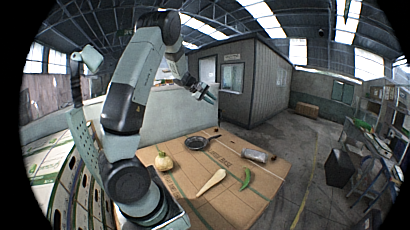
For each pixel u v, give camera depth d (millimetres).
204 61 5263
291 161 1728
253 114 2971
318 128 3039
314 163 1544
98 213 183
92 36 2564
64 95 2093
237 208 427
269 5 2782
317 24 2432
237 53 2713
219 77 3453
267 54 2728
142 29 162
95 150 209
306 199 925
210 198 486
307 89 4593
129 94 153
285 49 5005
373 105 809
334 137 2329
